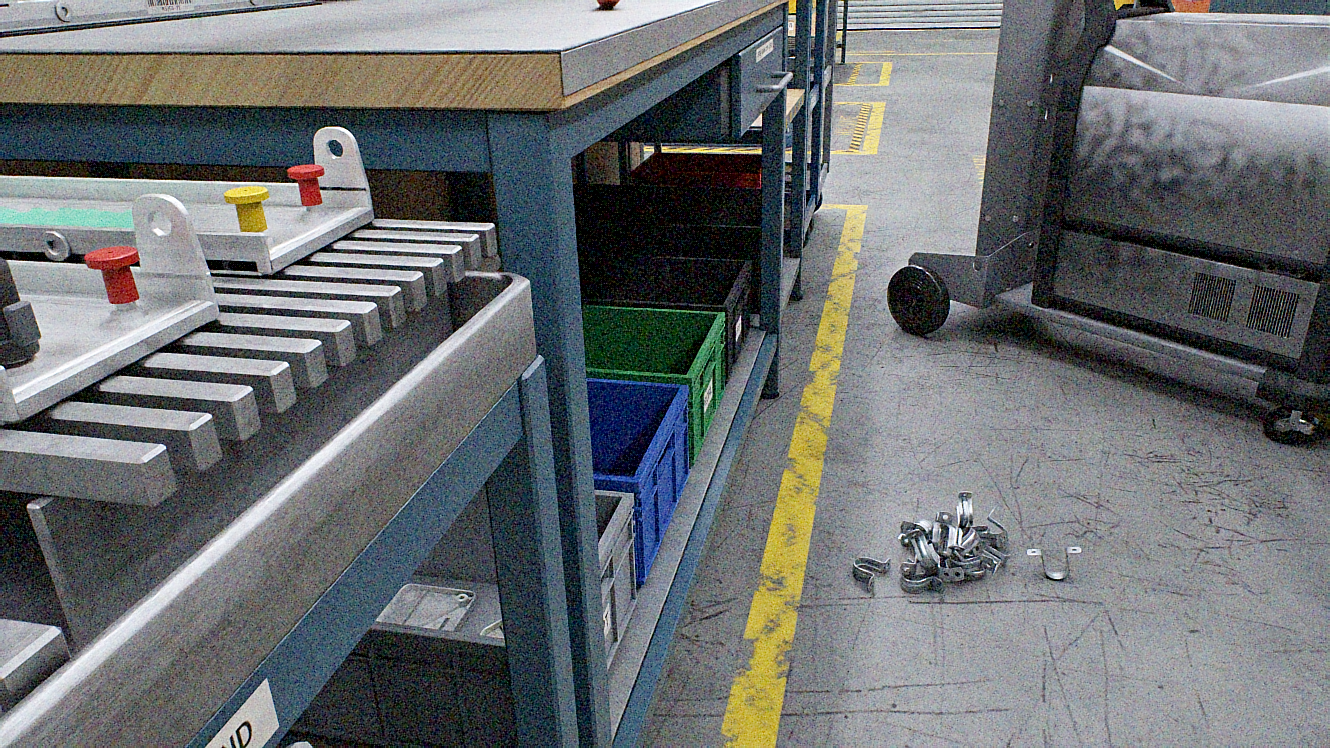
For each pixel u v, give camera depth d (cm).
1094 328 220.6
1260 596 149.8
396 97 65.1
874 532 168.7
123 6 94.1
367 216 60.7
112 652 30.3
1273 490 177.8
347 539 43.1
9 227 53.7
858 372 231.6
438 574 129.5
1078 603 149.3
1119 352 238.1
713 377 170.7
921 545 151.8
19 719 27.5
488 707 97.5
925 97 631.3
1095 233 217.1
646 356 181.8
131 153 72.9
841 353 242.5
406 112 66.4
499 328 58.3
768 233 203.2
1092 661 137.4
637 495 121.7
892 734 125.7
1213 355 201.9
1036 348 241.9
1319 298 182.8
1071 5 222.1
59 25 87.2
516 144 65.0
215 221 58.8
